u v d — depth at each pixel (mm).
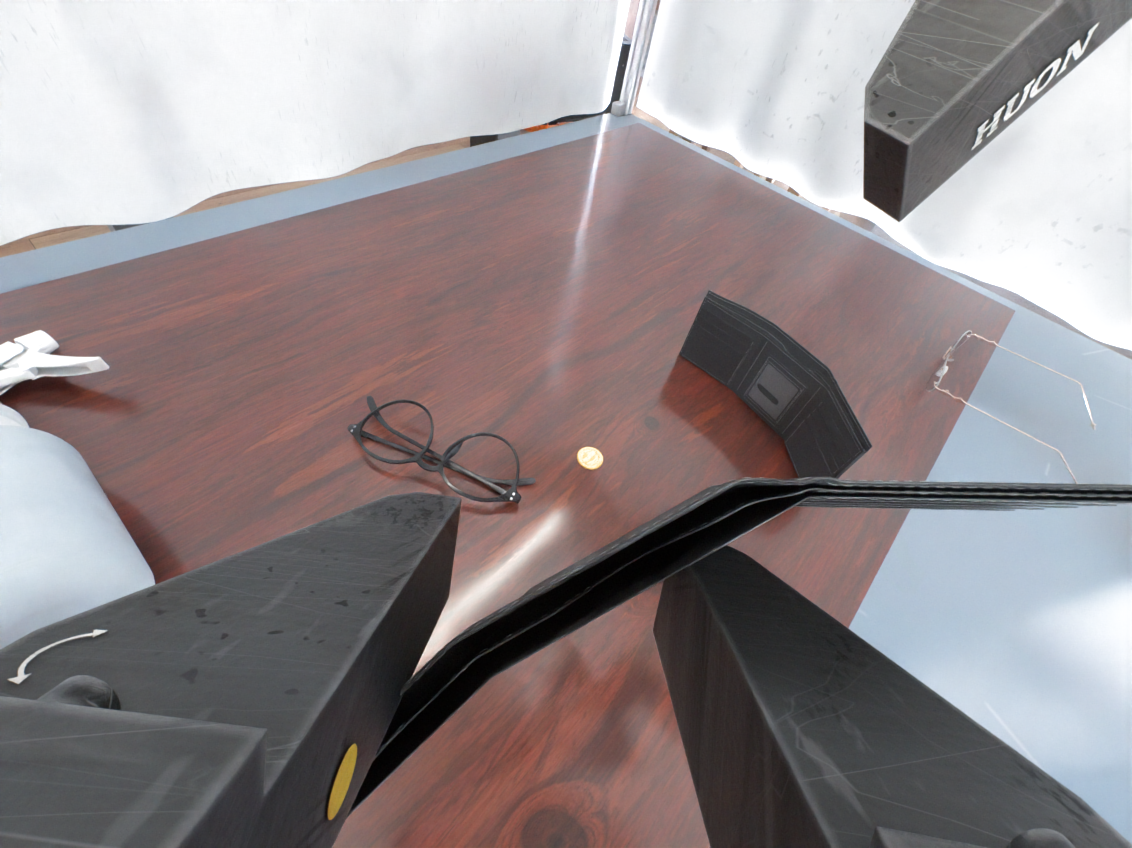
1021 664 328
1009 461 451
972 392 509
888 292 612
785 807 51
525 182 653
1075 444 480
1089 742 303
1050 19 79
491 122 720
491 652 117
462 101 677
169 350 387
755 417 437
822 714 60
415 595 80
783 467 405
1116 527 419
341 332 427
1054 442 477
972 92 83
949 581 360
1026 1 80
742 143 799
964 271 674
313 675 53
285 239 498
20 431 261
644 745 266
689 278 565
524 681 276
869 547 368
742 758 62
